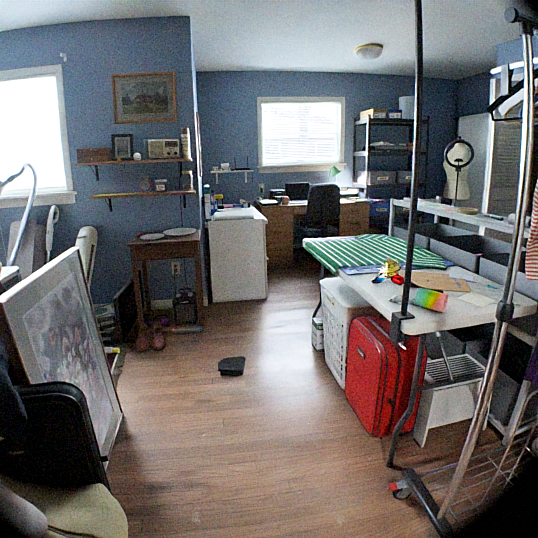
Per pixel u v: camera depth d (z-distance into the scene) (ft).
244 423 5.148
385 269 4.521
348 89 14.021
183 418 5.286
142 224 8.929
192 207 8.976
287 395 5.772
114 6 7.025
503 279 4.330
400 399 4.257
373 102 14.262
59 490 2.834
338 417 5.166
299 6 7.528
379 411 4.288
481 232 9.525
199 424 5.149
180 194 8.313
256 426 5.075
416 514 3.372
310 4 7.414
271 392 5.870
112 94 8.108
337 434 4.813
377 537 3.166
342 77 13.878
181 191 8.522
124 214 8.816
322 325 6.938
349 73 13.869
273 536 3.321
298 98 13.839
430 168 15.251
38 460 2.810
